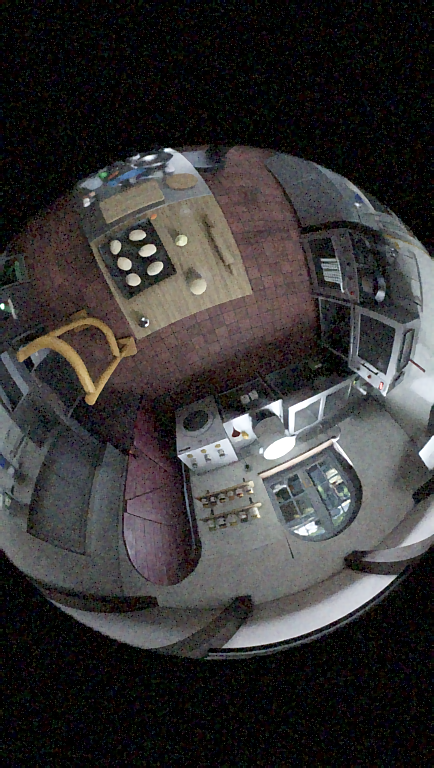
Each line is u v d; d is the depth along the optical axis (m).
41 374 1.392
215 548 1.365
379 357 1.061
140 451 1.521
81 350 1.598
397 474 1.033
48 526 0.833
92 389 0.932
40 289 0.893
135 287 0.736
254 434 2.046
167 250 0.643
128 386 2.072
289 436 1.575
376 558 0.327
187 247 0.654
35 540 0.464
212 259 0.726
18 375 0.750
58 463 1.517
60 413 1.152
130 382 2.044
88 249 0.889
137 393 2.168
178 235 0.594
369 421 1.716
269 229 1.134
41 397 0.978
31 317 0.850
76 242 0.750
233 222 1.065
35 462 1.045
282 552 1.121
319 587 0.579
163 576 0.764
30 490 0.803
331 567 0.755
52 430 1.214
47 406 1.048
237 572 1.084
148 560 0.785
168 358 1.970
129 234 0.511
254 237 1.207
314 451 1.873
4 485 0.462
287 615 0.323
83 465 1.971
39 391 0.939
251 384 2.215
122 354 1.527
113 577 1.022
